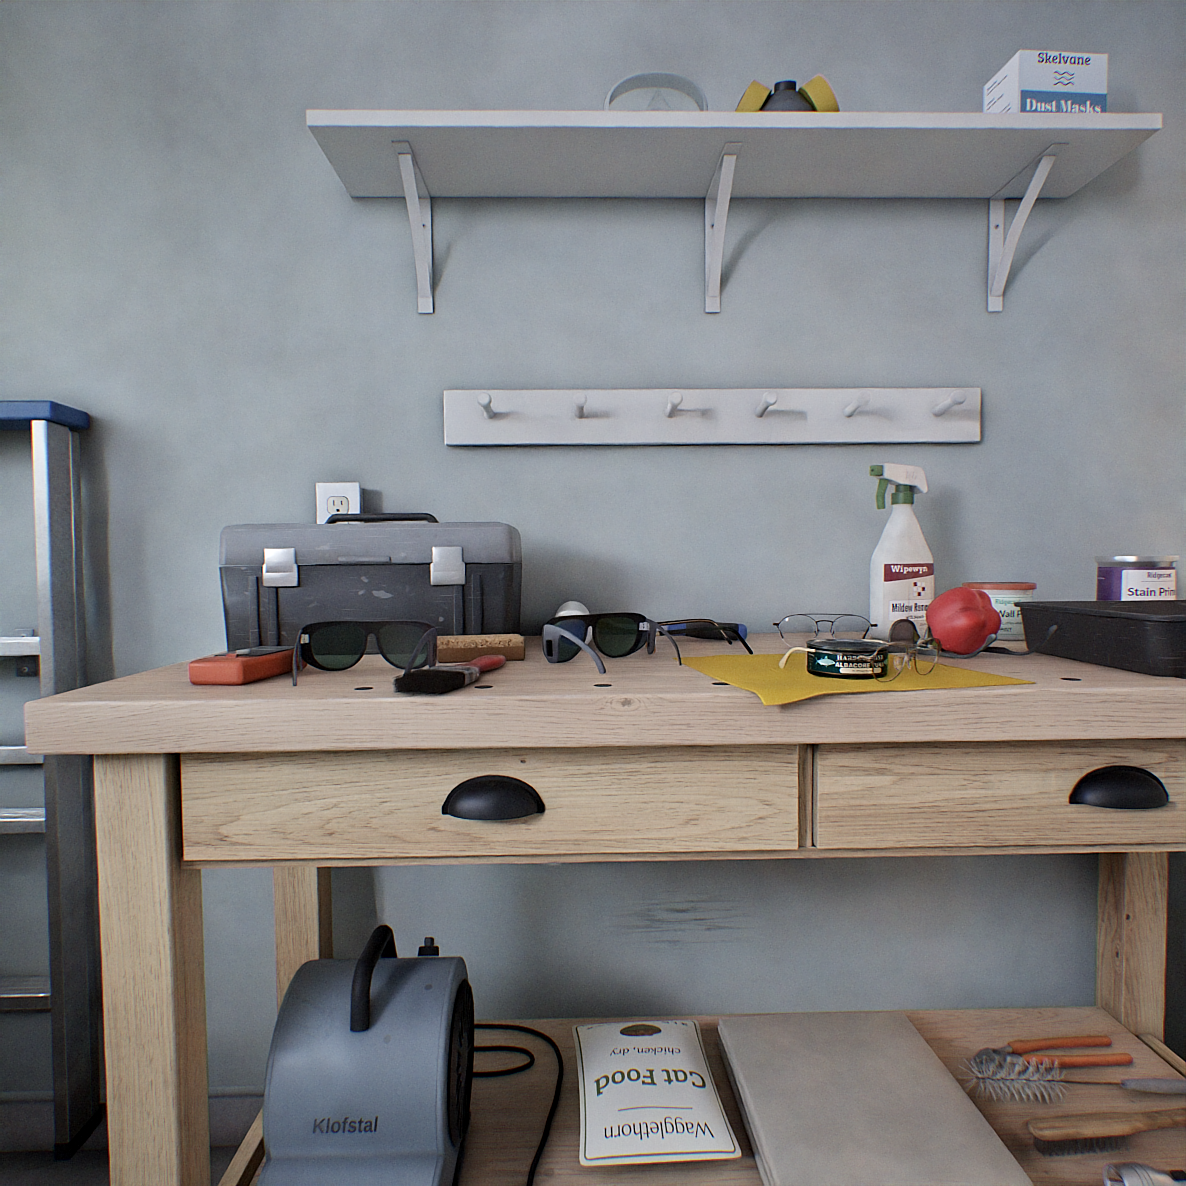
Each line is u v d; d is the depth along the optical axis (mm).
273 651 901
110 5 1299
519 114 1107
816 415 1338
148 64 1305
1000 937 1409
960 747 821
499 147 1164
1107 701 765
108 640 1347
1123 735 767
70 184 1311
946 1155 952
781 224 1342
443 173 1241
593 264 1337
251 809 806
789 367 1353
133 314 1323
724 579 1368
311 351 1333
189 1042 836
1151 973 1295
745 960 1400
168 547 1342
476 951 1388
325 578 1080
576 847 816
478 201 1328
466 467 1348
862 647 856
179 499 1339
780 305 1348
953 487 1370
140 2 1300
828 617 1375
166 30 1303
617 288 1340
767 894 1395
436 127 1109
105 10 1299
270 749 749
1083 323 1362
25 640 1243
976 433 1346
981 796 824
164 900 798
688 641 1230
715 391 1332
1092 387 1367
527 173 1243
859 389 1338
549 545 1358
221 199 1318
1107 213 1354
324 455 1341
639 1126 989
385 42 1312
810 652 856
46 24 1298
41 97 1303
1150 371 1369
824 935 1401
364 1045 910
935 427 1344
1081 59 1198
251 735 747
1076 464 1373
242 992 1381
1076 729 766
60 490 1266
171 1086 807
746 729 758
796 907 1398
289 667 917
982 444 1367
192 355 1328
